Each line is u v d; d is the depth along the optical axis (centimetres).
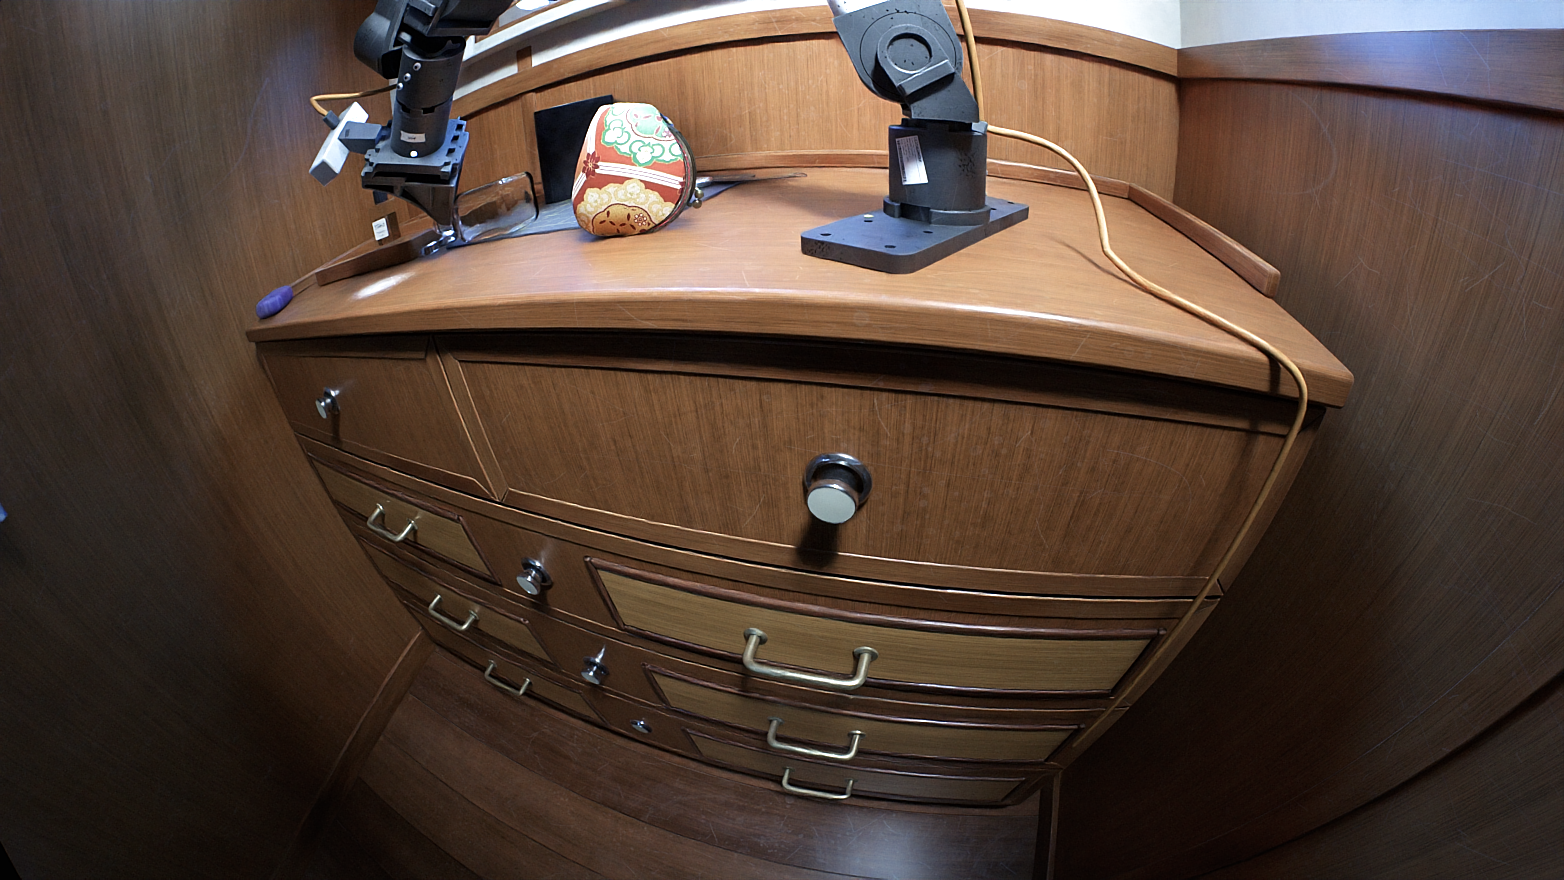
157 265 25.7
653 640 47.0
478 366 31.7
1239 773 23.1
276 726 43.8
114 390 20.9
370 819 51.9
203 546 36.9
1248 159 31.0
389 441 42.0
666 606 41.4
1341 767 12.8
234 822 26.0
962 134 25.7
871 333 22.9
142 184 19.4
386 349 33.7
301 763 46.5
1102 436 23.7
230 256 39.3
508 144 66.8
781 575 35.3
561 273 28.9
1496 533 6.7
